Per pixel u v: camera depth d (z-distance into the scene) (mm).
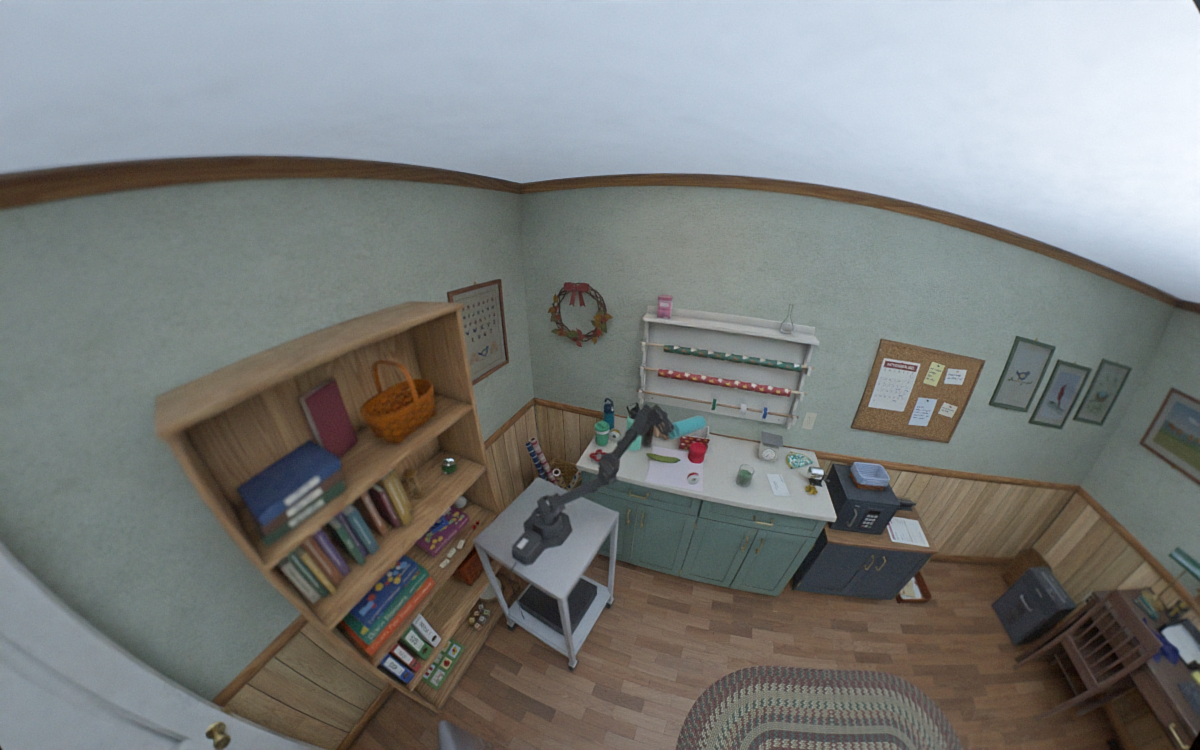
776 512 1299
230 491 543
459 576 1350
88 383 224
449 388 1205
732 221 1396
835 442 1593
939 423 1266
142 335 334
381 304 1040
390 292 1069
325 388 783
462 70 413
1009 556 1217
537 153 1043
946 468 1322
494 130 755
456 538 1292
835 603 1486
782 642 1346
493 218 1562
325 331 780
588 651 1420
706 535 1548
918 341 1206
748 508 1377
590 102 605
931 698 774
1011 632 808
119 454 285
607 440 1777
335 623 613
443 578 1096
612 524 1265
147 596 288
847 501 1322
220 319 518
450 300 1368
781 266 1387
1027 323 863
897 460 1458
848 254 1228
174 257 378
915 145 474
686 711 1092
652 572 1898
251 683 485
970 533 1344
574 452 2385
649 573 1892
